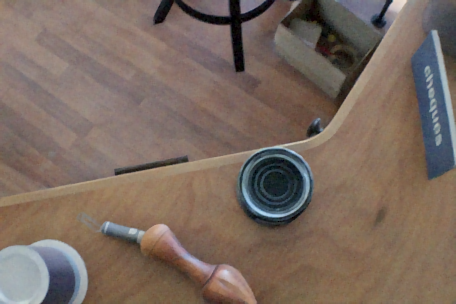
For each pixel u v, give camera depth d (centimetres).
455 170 54.9
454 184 54.5
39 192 56.0
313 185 51.9
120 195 55.6
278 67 169.1
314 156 56.0
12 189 89.7
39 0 180.2
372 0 175.2
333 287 52.2
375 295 51.8
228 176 55.7
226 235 54.1
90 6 178.3
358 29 155.8
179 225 54.5
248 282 52.7
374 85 58.0
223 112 165.6
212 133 163.8
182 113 166.0
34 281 45.1
